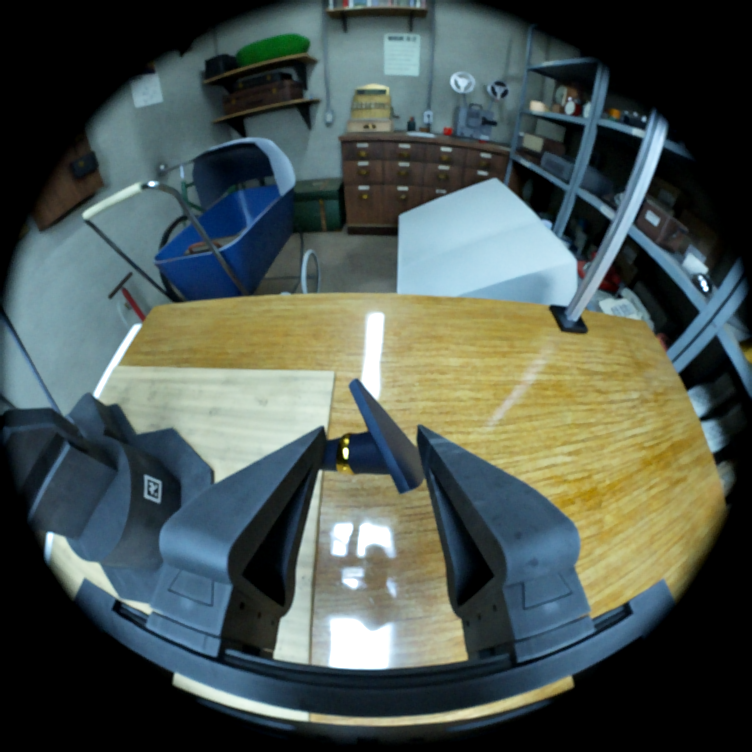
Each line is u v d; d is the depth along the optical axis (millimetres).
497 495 59
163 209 1332
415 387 317
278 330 376
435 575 195
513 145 1357
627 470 235
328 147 1995
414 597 183
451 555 71
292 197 1165
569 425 280
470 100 1515
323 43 1134
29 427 76
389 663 143
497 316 394
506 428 282
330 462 114
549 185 1640
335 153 2047
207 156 856
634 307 771
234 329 380
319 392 301
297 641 148
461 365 336
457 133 1608
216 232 1114
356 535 219
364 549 211
